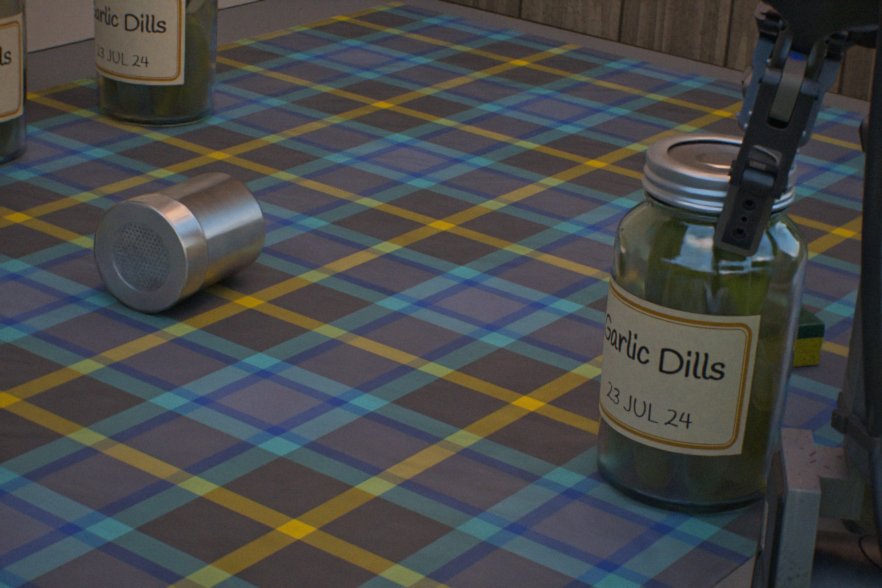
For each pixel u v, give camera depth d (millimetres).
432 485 999
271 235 1322
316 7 1923
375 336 1173
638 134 1588
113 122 1535
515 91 1684
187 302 1205
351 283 1250
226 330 1168
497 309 1224
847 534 629
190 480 989
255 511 963
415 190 1426
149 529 940
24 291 1206
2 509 949
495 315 1214
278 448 1028
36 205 1350
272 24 1851
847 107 1702
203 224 1176
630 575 926
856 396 586
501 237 1345
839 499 603
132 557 914
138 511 956
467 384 1117
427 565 924
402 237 1334
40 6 1704
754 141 869
